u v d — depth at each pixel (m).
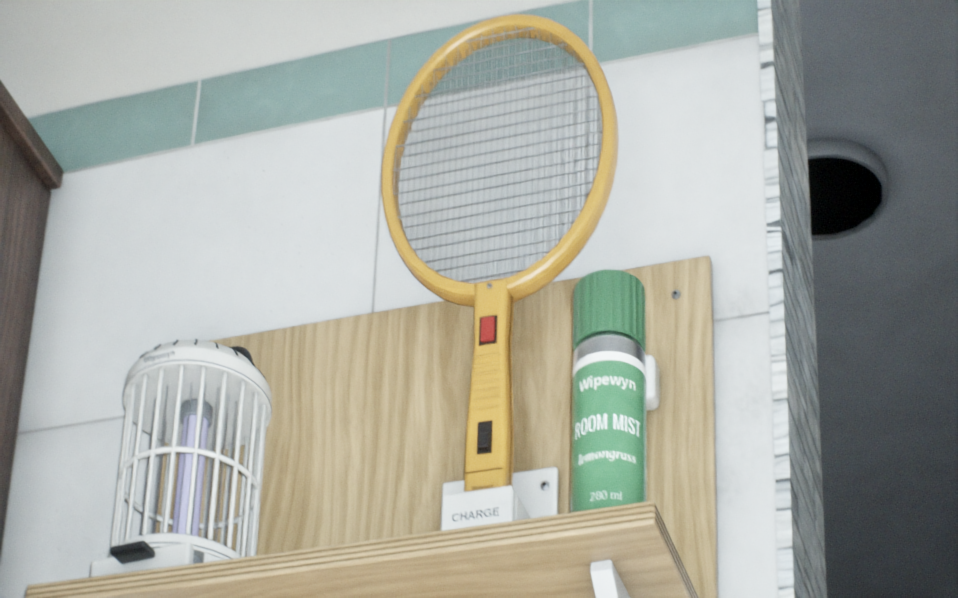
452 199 1.968
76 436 1.985
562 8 2.028
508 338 1.823
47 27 2.244
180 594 1.627
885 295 5.212
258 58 2.126
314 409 1.898
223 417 1.818
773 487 1.736
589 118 1.909
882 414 5.627
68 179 2.133
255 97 2.101
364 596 1.616
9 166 2.048
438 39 2.059
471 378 1.805
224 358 1.765
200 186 2.072
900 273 5.140
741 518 1.733
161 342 2.002
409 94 1.964
